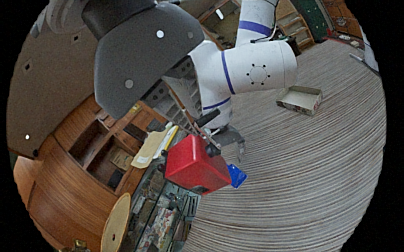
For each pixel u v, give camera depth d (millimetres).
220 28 5695
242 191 353
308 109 298
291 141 330
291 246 91
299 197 185
